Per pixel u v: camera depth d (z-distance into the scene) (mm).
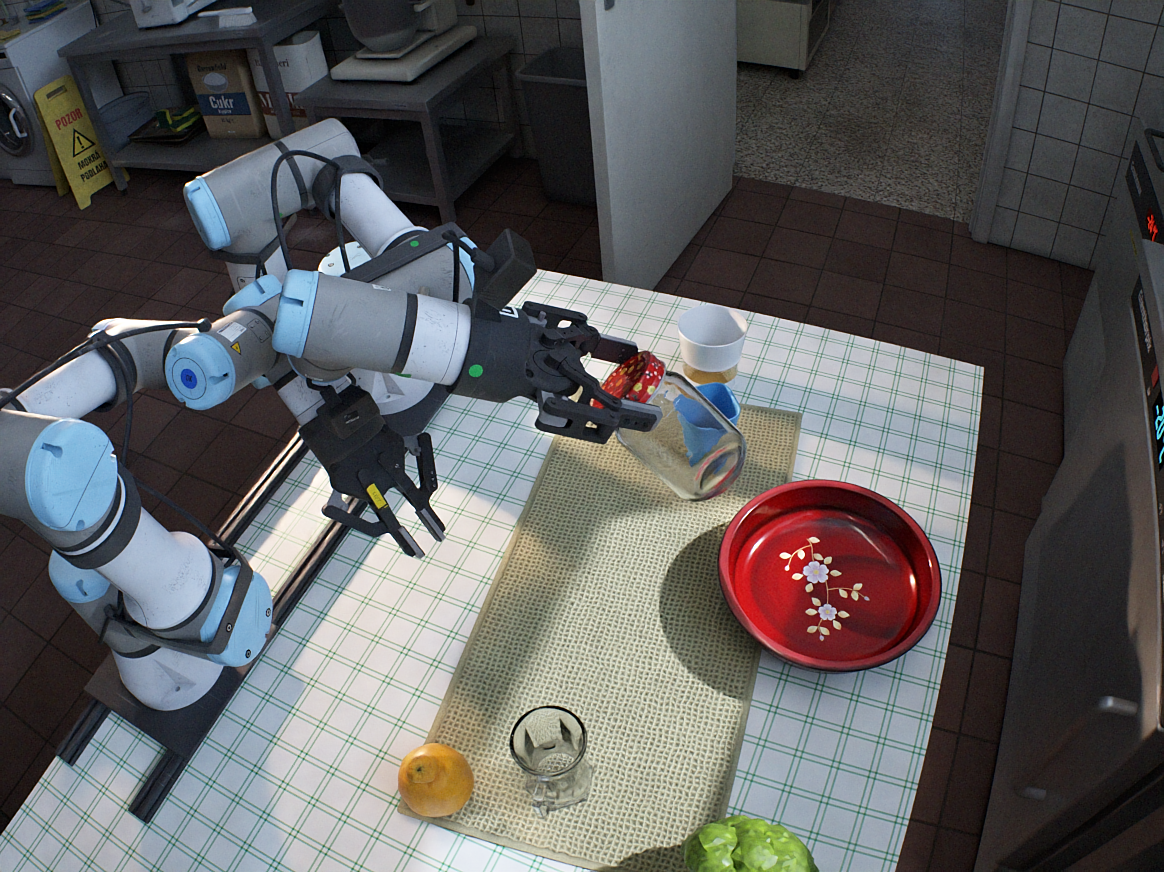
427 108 2405
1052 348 2158
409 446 803
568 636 850
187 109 3259
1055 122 2130
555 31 2670
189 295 2703
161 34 2570
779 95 3417
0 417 481
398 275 667
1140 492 918
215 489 2047
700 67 2251
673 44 2041
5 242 3288
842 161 2960
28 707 1611
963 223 2627
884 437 1005
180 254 2916
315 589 917
